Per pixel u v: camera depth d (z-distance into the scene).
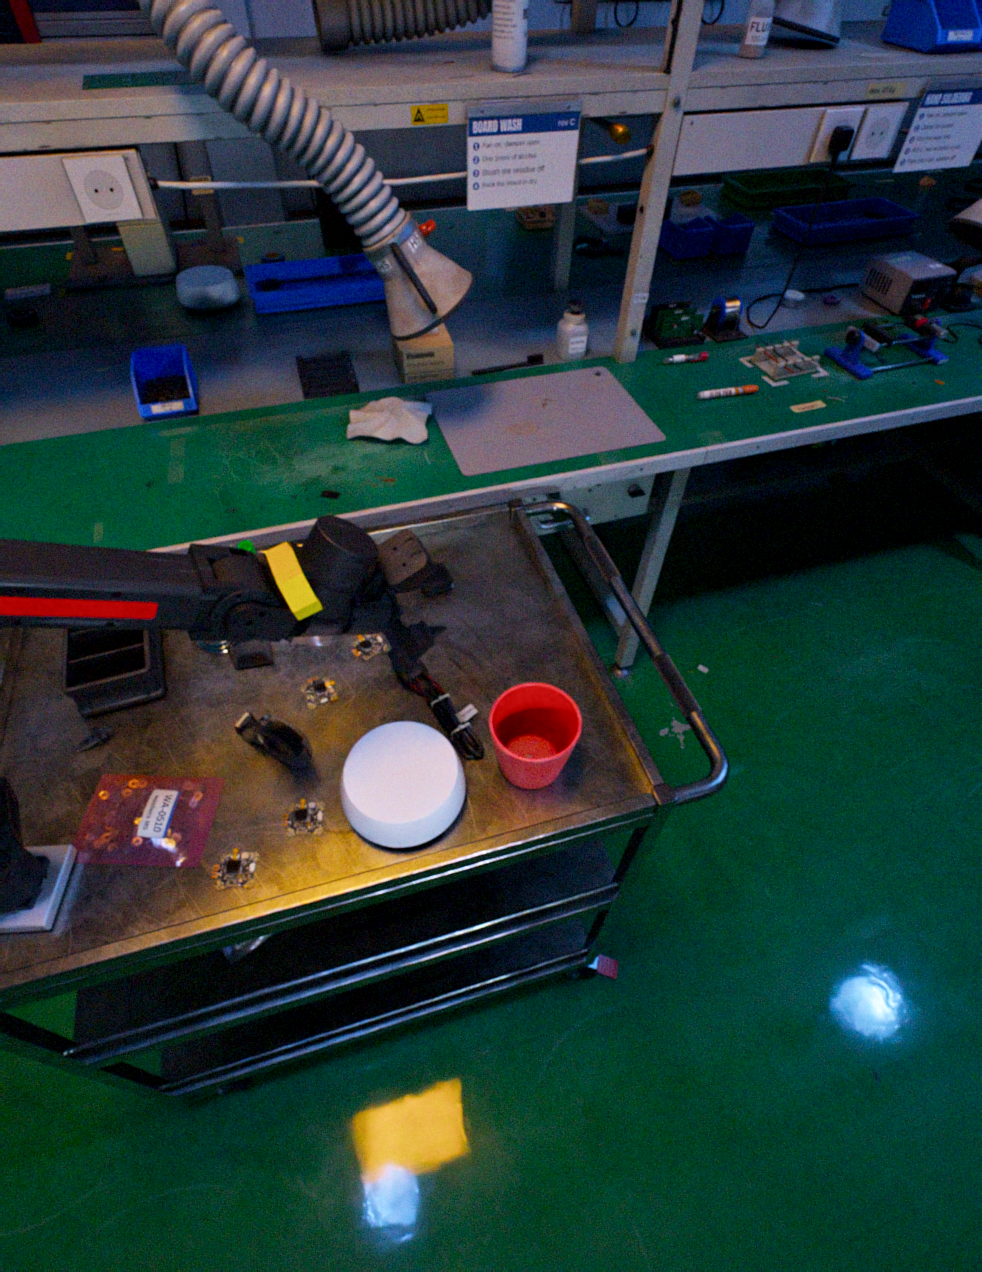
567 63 1.163
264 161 3.073
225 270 1.649
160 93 0.962
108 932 0.703
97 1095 1.267
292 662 0.940
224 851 0.762
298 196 3.444
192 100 0.963
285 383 1.428
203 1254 1.127
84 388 1.397
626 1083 1.297
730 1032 1.358
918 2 1.288
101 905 0.720
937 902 1.537
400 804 0.738
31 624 0.487
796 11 1.257
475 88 1.057
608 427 1.338
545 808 0.805
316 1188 1.186
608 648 2.008
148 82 0.997
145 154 3.132
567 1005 1.383
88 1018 0.913
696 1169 1.215
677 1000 1.394
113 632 0.915
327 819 0.790
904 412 1.404
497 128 1.101
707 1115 1.267
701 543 2.325
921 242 2.042
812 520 2.419
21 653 0.940
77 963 0.659
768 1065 1.322
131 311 1.628
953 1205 1.190
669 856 1.594
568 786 0.825
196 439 1.285
